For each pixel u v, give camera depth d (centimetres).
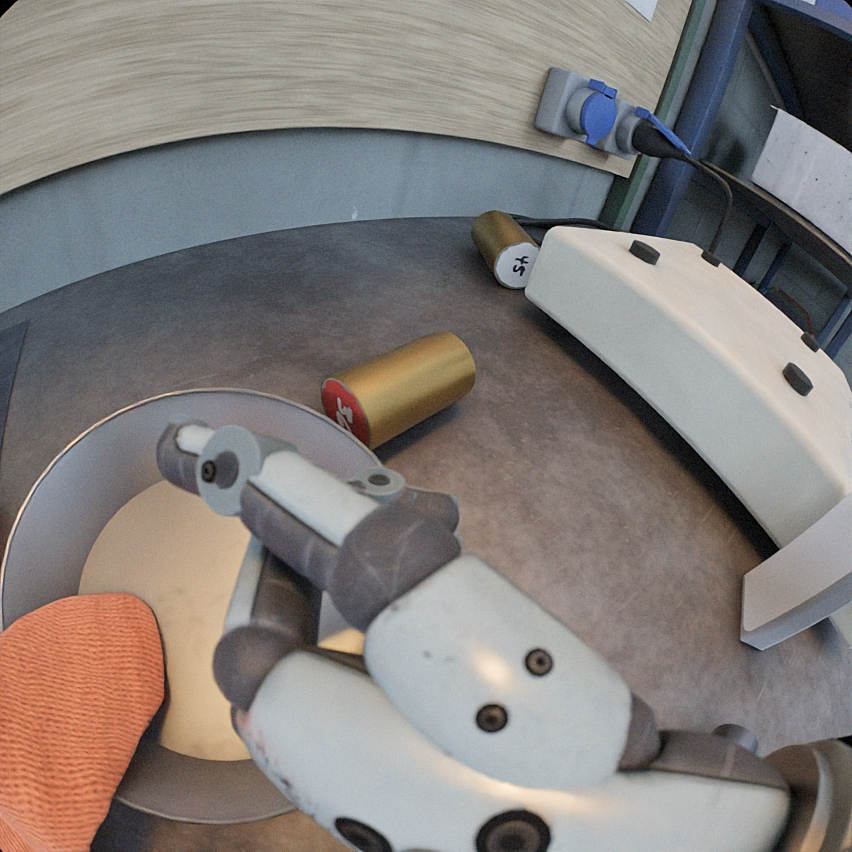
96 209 20.8
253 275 26.5
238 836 7.0
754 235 111.6
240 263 27.5
